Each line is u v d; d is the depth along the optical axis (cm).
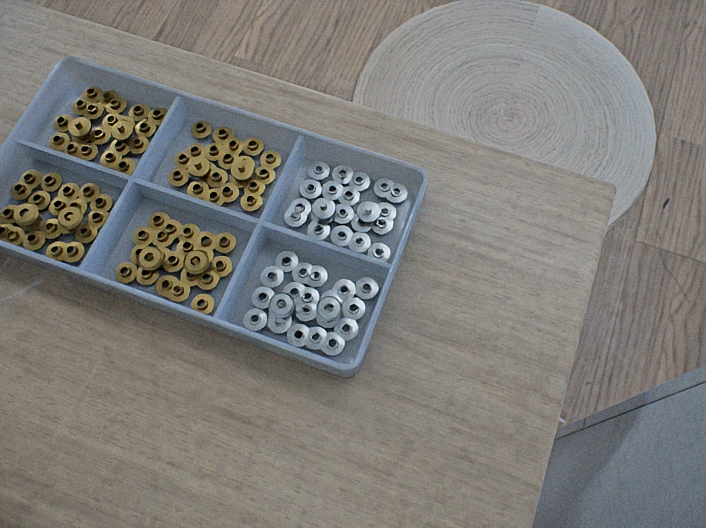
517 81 68.5
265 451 29.3
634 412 70.4
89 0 153.4
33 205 32.5
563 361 30.9
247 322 30.9
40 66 37.0
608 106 67.3
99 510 28.4
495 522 28.3
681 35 150.2
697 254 130.2
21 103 36.1
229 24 150.9
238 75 36.8
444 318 31.6
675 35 150.2
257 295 31.3
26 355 30.9
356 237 32.4
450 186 34.3
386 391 30.3
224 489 28.7
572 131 66.3
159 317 31.6
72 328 31.4
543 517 92.0
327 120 35.7
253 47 148.5
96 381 30.4
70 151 34.0
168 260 31.8
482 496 28.6
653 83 145.3
